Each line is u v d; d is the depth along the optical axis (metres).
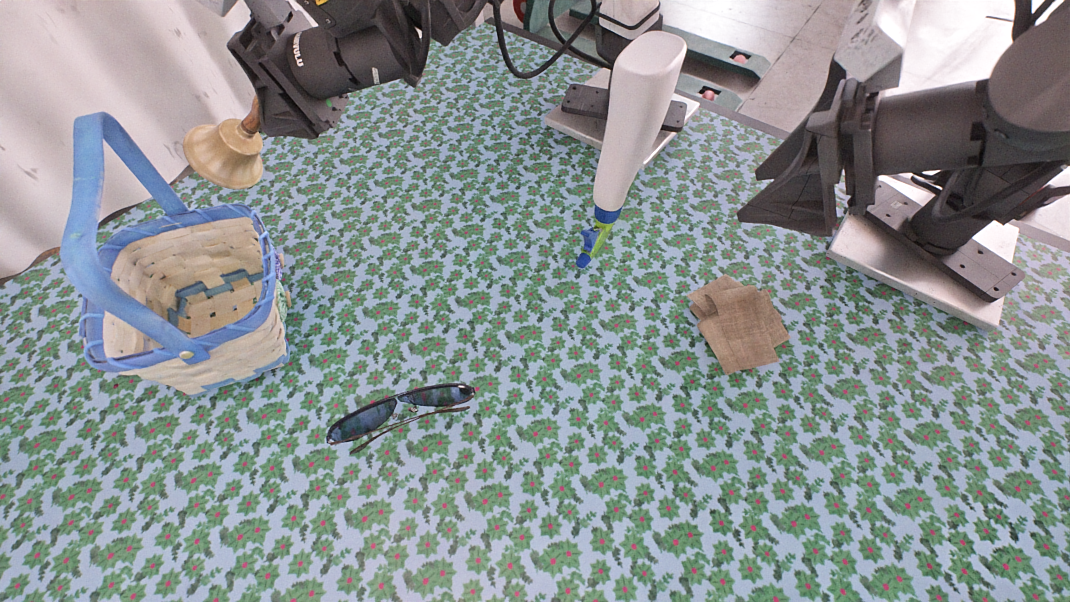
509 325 0.517
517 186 0.644
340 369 0.488
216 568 0.386
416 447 0.442
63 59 0.501
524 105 0.751
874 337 0.506
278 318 0.436
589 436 0.447
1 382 0.483
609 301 0.535
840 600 0.371
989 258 0.536
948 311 0.519
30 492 0.421
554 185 0.645
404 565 0.387
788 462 0.432
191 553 0.393
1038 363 0.487
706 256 0.571
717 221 0.604
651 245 0.582
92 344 0.368
